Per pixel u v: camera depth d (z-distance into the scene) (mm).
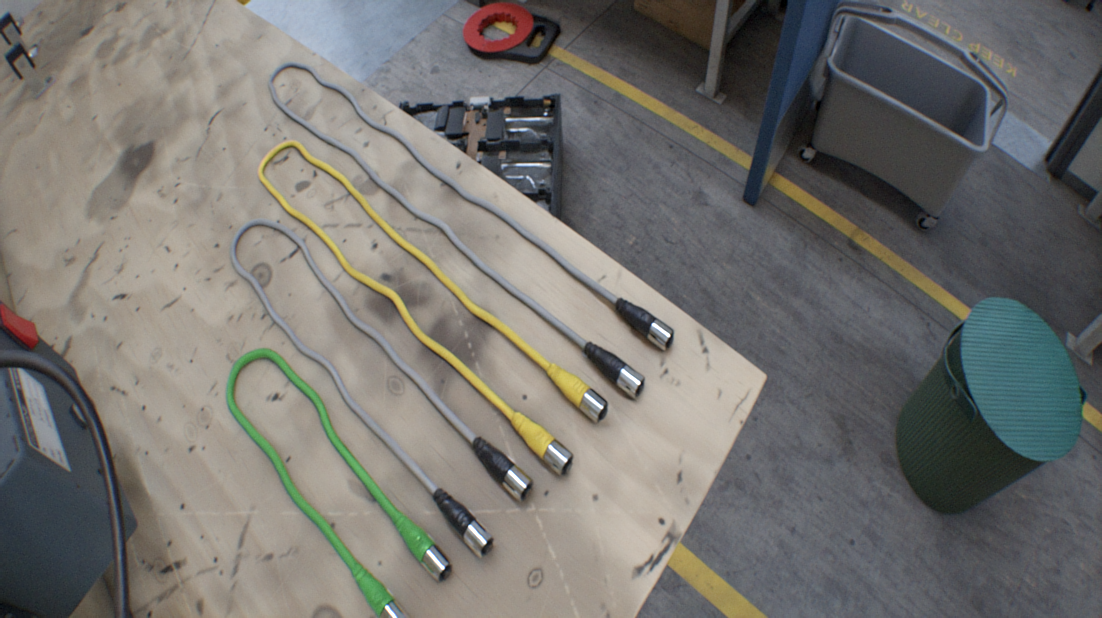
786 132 1514
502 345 416
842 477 1184
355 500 367
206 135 568
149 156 565
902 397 1258
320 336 431
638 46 1945
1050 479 1105
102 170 566
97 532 262
